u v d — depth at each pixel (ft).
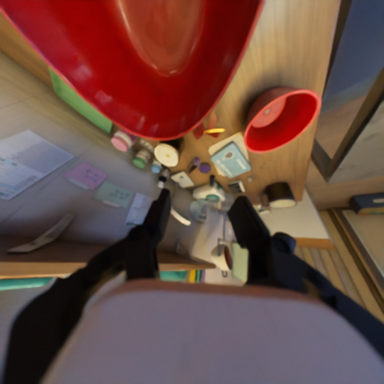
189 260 1.219
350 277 4.220
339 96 1.566
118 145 1.063
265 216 4.456
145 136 0.636
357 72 1.194
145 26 0.530
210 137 1.007
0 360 0.562
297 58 0.529
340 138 2.561
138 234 0.180
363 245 4.202
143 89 0.670
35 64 0.779
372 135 0.795
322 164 1.364
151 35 0.550
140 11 0.496
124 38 0.558
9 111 0.738
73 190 0.900
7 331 0.589
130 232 0.179
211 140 1.033
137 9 0.494
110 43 0.537
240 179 1.479
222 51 0.413
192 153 1.234
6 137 0.709
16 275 0.377
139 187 1.365
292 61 0.539
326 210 5.586
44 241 0.633
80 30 0.459
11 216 0.666
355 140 0.853
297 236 3.377
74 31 0.448
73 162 0.936
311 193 4.609
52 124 0.885
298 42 0.490
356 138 0.842
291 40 0.490
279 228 3.867
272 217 4.215
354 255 4.299
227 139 0.983
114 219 1.084
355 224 4.560
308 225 3.272
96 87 0.538
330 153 2.926
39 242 0.594
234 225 0.295
